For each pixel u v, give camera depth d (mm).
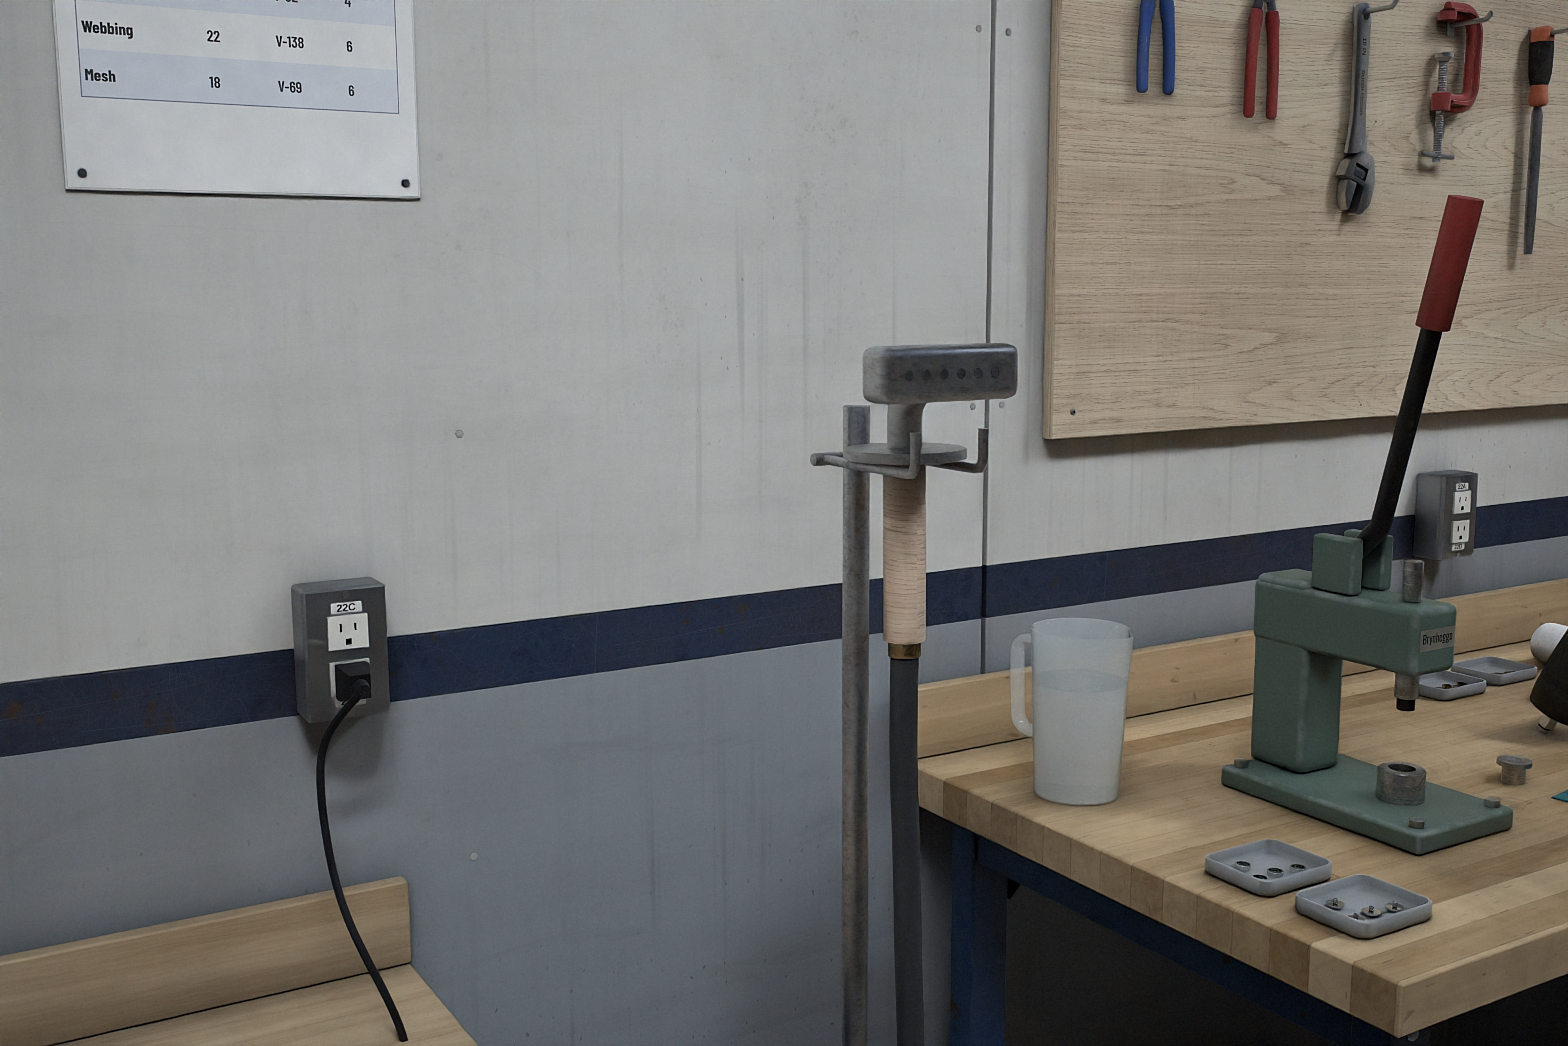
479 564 1431
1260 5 1802
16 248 1203
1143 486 1850
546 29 1400
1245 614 1969
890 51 1591
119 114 1225
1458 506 2087
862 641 1222
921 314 1652
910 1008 1191
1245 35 1813
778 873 1648
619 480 1494
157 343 1264
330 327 1334
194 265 1271
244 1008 1331
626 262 1469
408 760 1420
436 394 1390
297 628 1332
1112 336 1766
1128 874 1393
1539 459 2247
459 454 1408
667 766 1561
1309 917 1264
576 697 1500
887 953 1738
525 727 1476
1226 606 1949
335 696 1332
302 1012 1324
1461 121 2031
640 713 1538
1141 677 1849
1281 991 1314
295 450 1332
